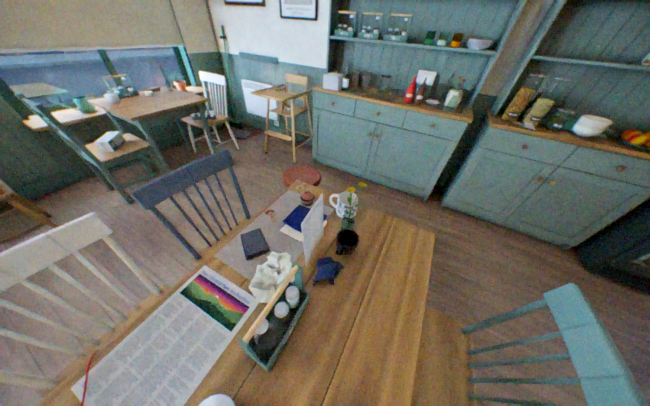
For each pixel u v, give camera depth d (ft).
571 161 4.520
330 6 5.686
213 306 1.857
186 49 8.122
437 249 5.481
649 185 4.149
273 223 2.656
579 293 1.716
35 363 3.285
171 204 6.189
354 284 2.094
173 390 1.428
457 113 5.206
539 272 5.121
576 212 5.017
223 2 7.821
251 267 2.168
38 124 5.337
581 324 1.622
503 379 1.975
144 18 6.722
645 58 3.869
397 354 1.663
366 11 5.824
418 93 5.395
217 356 1.585
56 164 6.224
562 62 4.629
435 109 5.364
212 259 2.215
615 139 4.423
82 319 3.784
